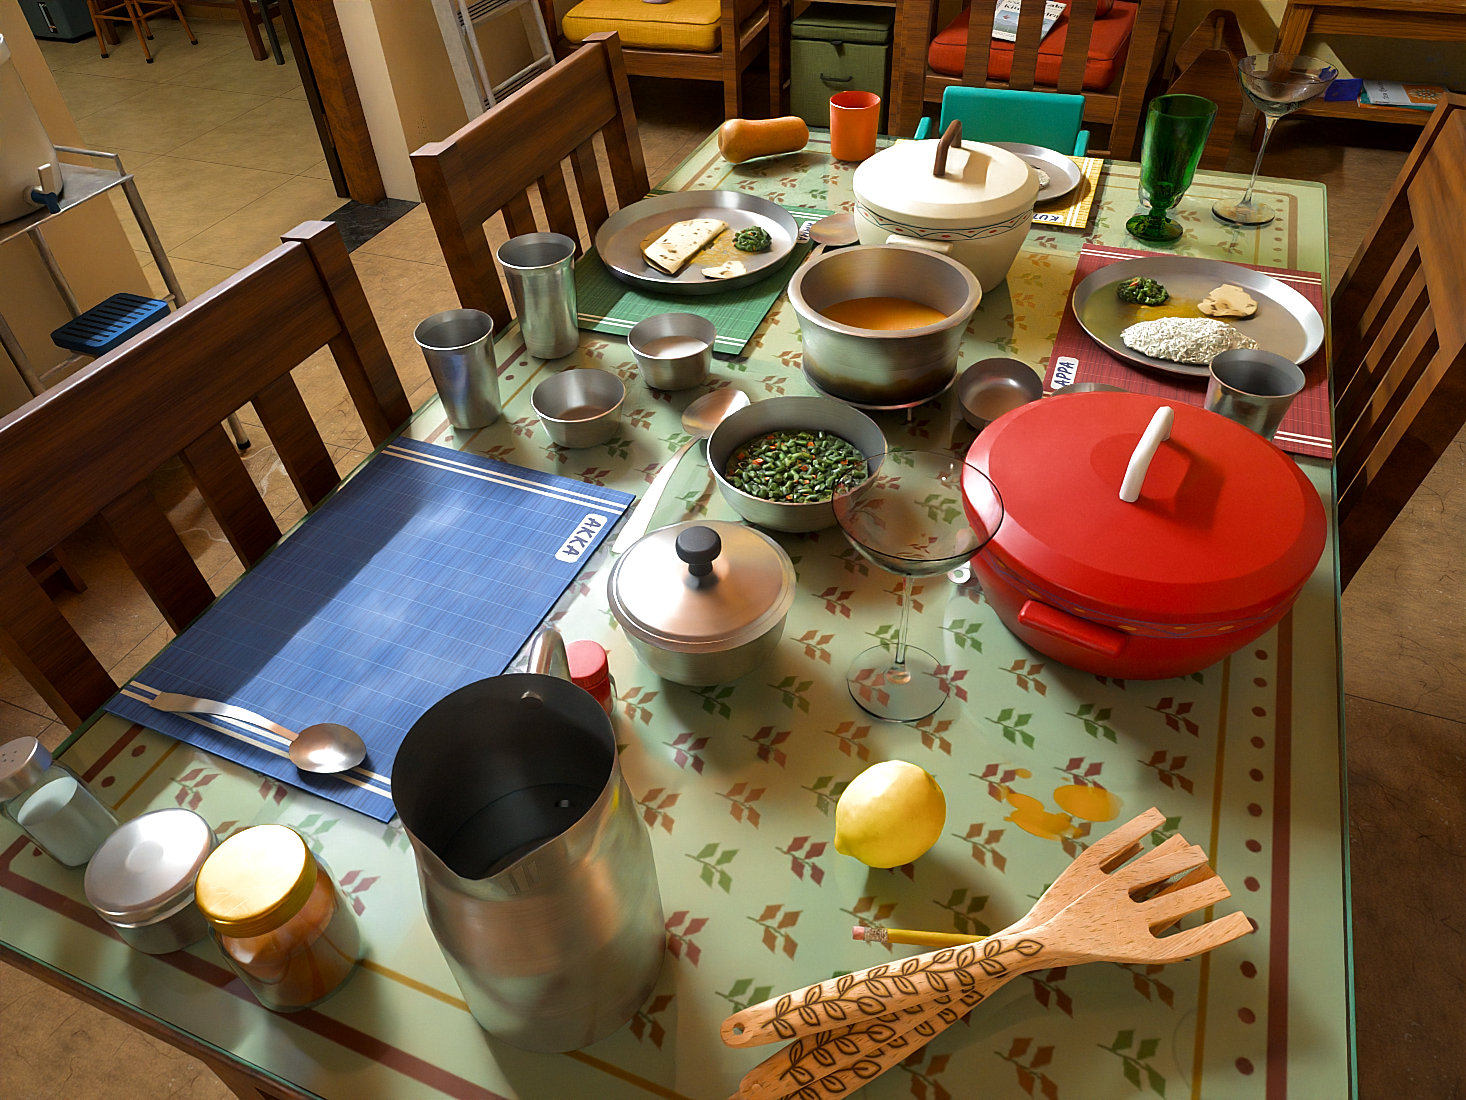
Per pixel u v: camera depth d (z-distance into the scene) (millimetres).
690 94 3860
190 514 2130
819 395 1037
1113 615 669
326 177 3415
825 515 833
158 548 850
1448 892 1410
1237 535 685
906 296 1058
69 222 2192
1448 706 1641
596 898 493
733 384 1058
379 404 1033
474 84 3005
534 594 829
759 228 1259
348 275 970
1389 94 3131
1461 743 1588
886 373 948
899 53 3210
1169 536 684
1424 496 2015
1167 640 675
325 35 2896
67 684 786
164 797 709
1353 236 2818
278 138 3697
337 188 3251
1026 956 550
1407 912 1391
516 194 1198
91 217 2235
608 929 508
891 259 1039
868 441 904
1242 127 3412
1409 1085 1232
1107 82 2841
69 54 4560
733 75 3256
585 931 497
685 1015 585
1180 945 563
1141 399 810
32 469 743
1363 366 1085
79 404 766
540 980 504
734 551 741
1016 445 770
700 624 695
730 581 717
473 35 2942
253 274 885
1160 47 3137
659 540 759
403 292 2803
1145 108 3409
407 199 3245
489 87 3028
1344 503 974
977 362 978
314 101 3070
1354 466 1034
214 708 734
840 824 625
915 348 925
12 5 1988
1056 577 680
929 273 1029
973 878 640
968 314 932
